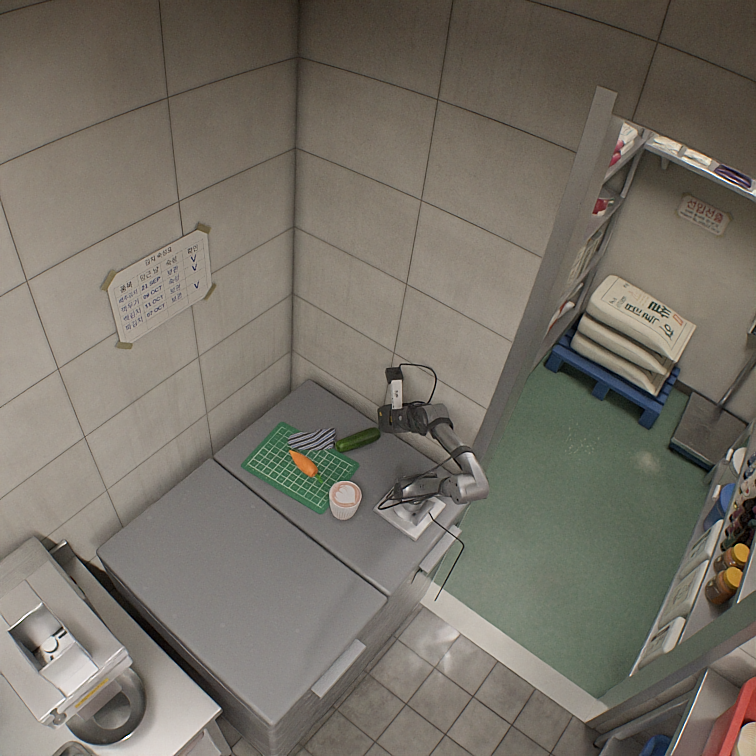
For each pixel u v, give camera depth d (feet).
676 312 10.356
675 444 9.973
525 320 4.349
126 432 5.252
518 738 6.899
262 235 5.258
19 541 4.824
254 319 5.885
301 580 5.114
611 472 9.789
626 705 6.126
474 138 3.760
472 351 4.920
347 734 6.963
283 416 6.345
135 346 4.759
